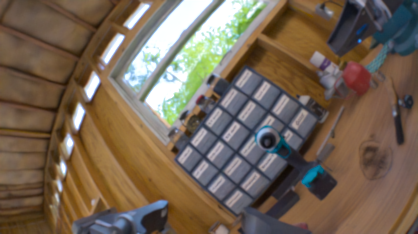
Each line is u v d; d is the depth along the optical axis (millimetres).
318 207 232
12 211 885
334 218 167
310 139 582
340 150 295
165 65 995
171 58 999
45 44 881
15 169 1015
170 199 903
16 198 1009
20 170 1109
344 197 180
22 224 982
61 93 1408
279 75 791
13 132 876
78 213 1203
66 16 929
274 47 735
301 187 368
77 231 516
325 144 405
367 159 178
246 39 778
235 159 564
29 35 670
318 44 730
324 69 577
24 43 656
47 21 761
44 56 956
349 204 157
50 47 954
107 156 1120
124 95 1012
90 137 1229
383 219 77
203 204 837
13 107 800
